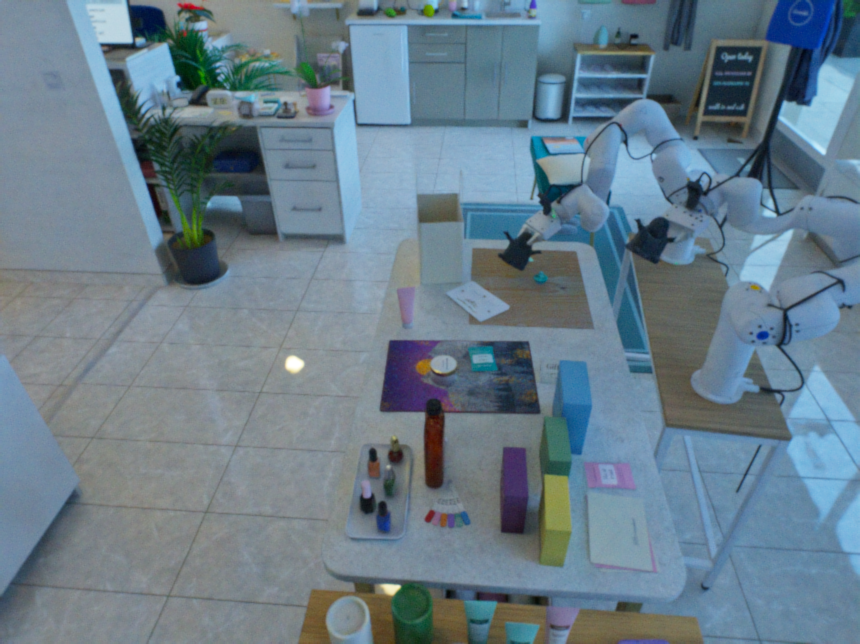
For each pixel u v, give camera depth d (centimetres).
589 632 100.3
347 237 358.4
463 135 511.1
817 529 197.7
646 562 109.1
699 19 499.3
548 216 180.7
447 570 108.7
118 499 210.7
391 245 356.8
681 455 223.9
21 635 172.5
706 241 212.3
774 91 466.7
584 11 499.0
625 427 136.6
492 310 173.4
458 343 161.9
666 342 166.1
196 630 173.2
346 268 336.0
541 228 178.5
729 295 135.5
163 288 321.5
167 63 348.7
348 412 244.3
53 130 272.8
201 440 232.8
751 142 490.0
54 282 327.7
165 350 278.4
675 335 168.6
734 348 137.8
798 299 124.7
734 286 135.8
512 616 102.7
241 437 233.8
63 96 262.4
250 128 371.0
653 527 115.4
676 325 172.4
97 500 210.4
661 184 183.9
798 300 124.5
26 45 250.0
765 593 180.1
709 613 175.4
